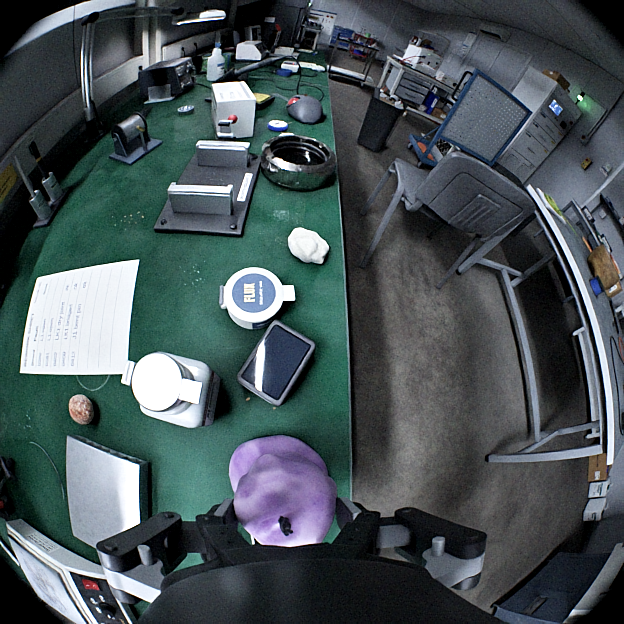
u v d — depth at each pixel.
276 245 0.326
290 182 0.361
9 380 0.140
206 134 0.409
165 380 0.136
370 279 1.306
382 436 0.981
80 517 0.107
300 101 0.474
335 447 0.239
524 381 1.307
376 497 0.858
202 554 0.070
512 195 0.646
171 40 0.522
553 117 1.580
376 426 0.995
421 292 1.360
